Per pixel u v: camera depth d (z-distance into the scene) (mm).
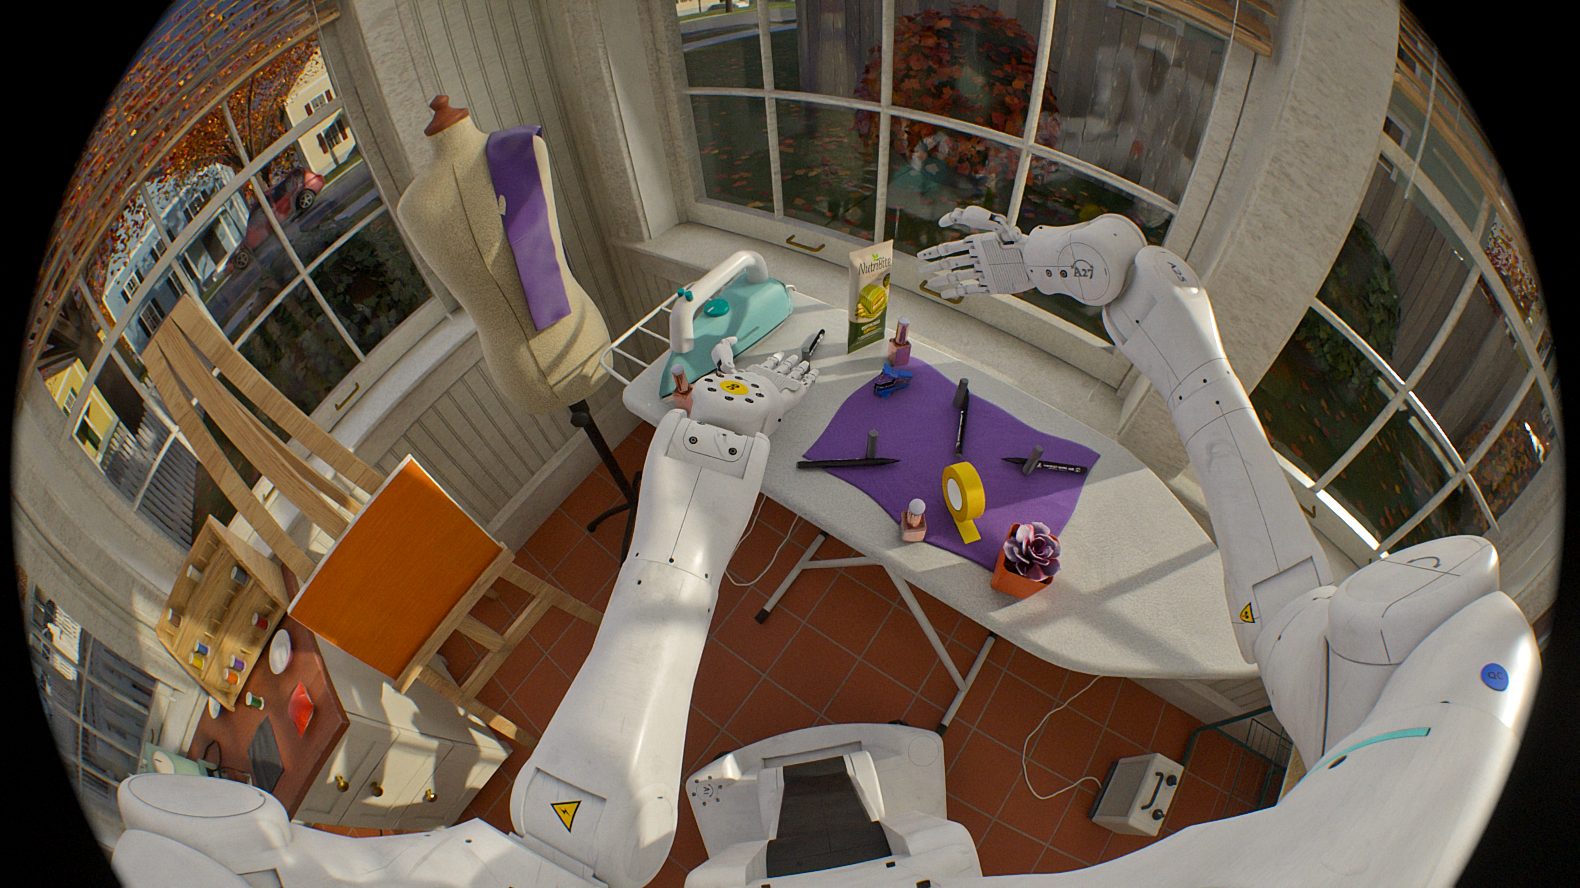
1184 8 223
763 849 346
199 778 57
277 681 588
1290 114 207
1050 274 420
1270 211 314
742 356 780
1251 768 935
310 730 543
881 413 700
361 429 891
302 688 575
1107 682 1222
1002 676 1282
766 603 1442
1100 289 376
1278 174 274
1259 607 238
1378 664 60
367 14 358
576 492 1721
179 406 279
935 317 932
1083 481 617
